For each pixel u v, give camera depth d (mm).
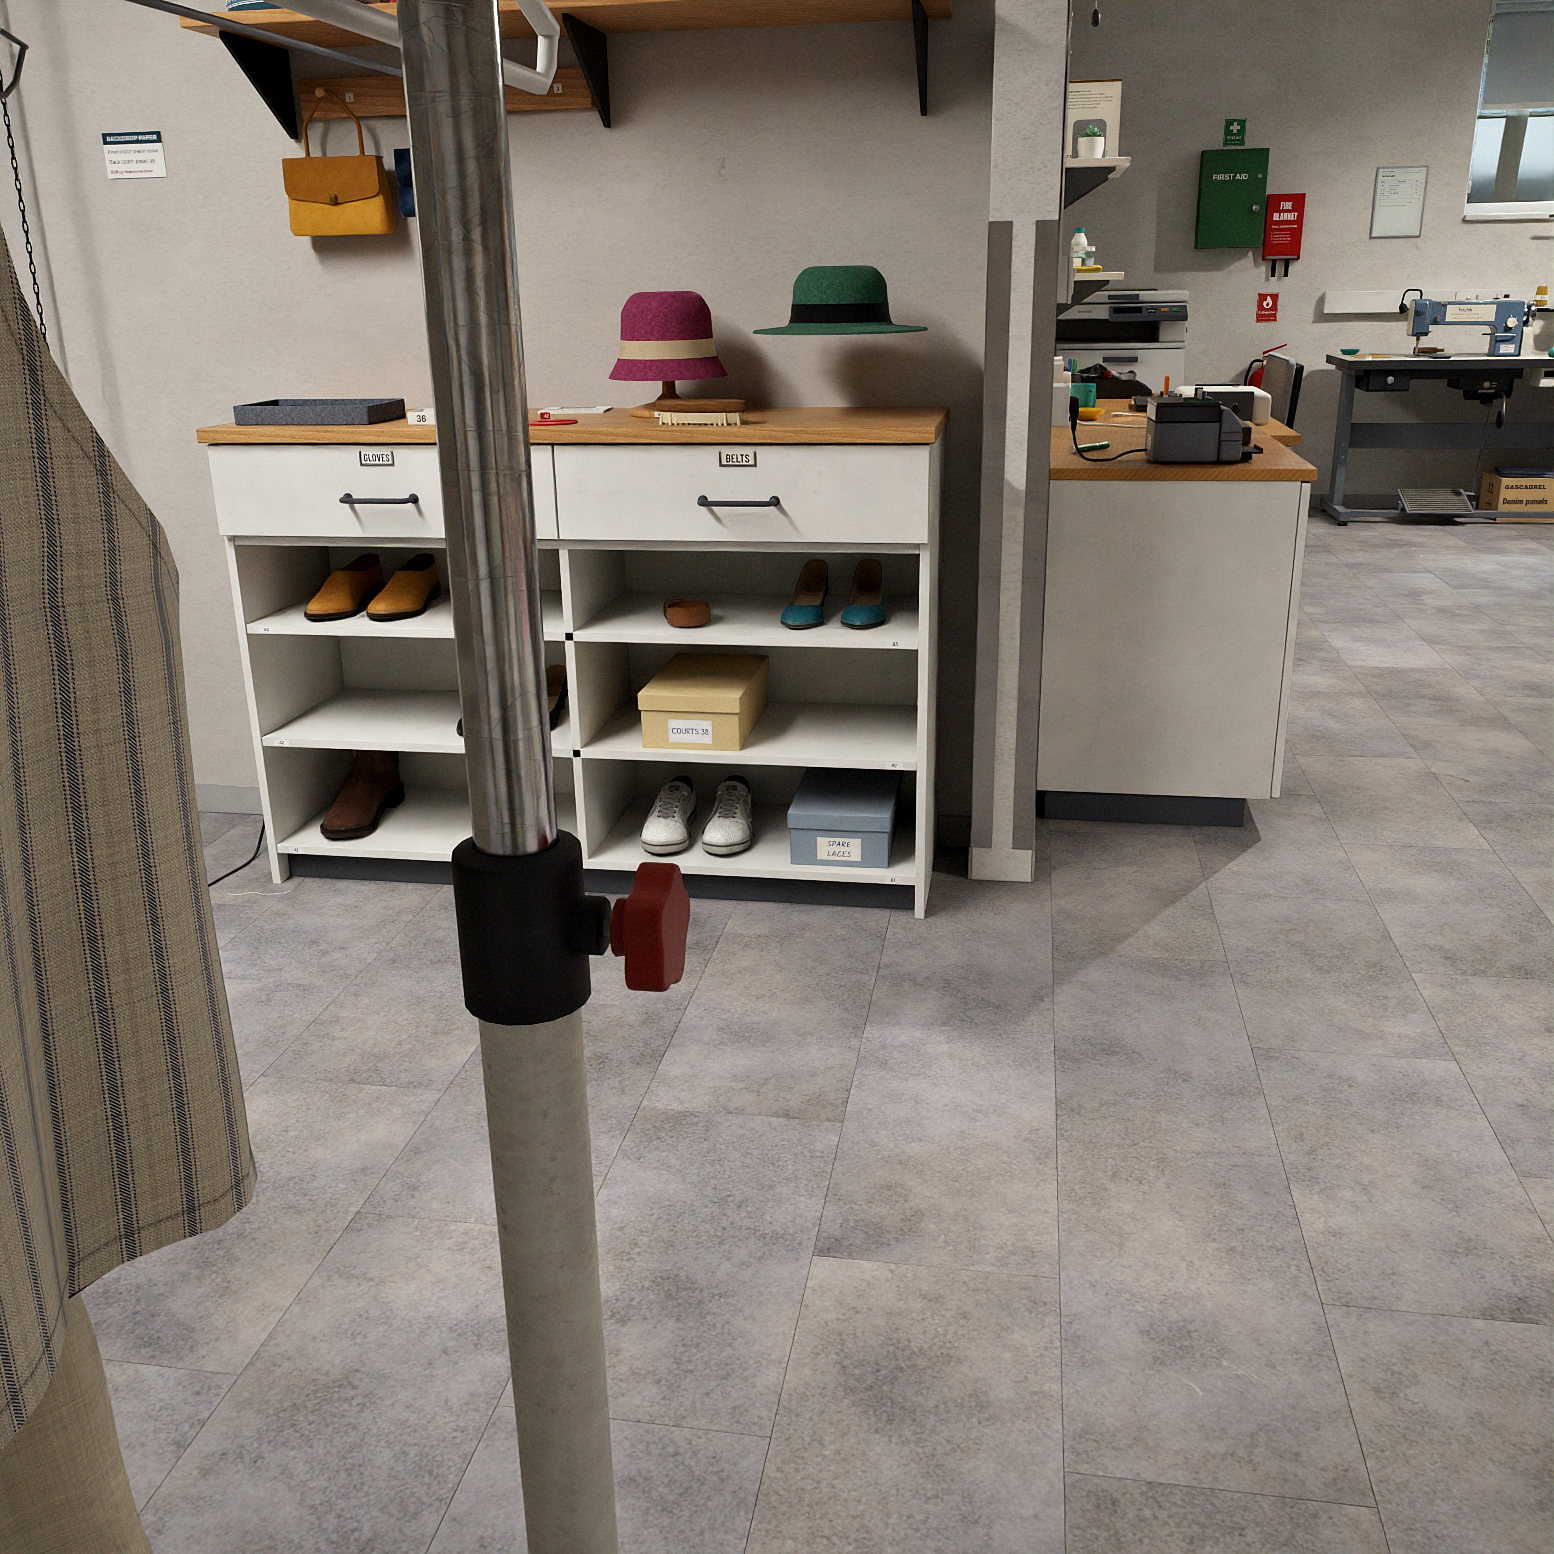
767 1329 1691
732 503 2503
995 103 2470
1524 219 6828
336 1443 1537
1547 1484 1456
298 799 3041
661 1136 2077
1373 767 3548
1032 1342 1663
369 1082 2232
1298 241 6979
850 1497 1456
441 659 3166
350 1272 1803
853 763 2687
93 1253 674
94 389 3110
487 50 356
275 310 2986
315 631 2788
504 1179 455
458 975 2572
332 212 2826
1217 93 6876
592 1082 2220
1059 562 3060
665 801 2941
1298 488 2931
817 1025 2376
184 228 2963
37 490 585
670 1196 1940
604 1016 2418
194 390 3072
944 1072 2229
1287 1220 1867
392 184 2863
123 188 2958
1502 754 3624
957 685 2994
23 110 2941
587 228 2826
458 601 399
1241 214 6899
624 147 2766
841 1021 2387
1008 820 2880
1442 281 6970
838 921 2758
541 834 422
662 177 2772
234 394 3059
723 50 2682
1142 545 3019
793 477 2512
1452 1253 1799
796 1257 1815
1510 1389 1580
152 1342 1690
